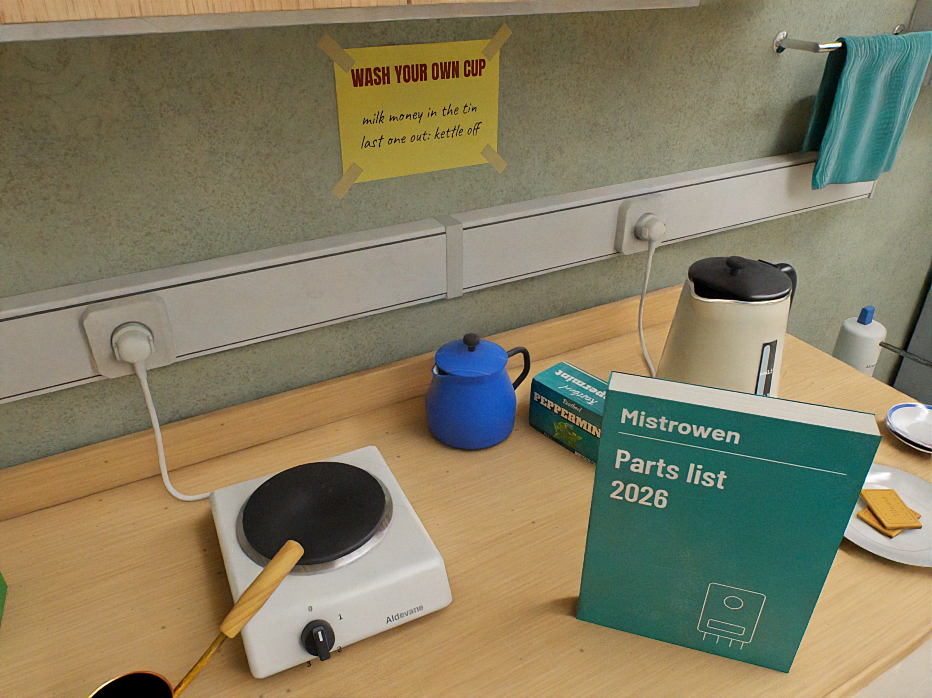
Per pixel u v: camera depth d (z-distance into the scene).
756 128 1.109
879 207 1.387
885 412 0.947
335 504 0.696
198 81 0.689
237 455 0.866
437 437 0.881
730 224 1.124
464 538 0.746
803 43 1.008
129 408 0.809
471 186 0.899
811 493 0.510
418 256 0.861
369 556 0.648
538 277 1.027
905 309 1.639
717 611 0.595
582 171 0.977
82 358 0.717
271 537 0.653
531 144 0.915
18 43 0.605
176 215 0.737
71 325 0.697
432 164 0.855
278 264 0.778
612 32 0.897
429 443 0.888
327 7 0.436
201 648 0.628
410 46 0.774
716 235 1.180
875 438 0.473
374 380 0.927
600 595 0.630
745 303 0.769
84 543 0.738
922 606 0.667
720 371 0.808
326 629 0.588
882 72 1.060
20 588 0.685
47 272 0.700
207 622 0.652
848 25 1.105
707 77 1.010
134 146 0.687
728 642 0.609
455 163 0.870
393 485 0.733
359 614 0.615
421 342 0.976
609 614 0.639
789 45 1.027
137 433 0.807
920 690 0.946
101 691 0.506
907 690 0.904
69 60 0.629
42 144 0.648
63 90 0.637
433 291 0.897
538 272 0.973
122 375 0.728
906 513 0.755
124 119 0.672
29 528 0.756
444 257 0.881
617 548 0.596
